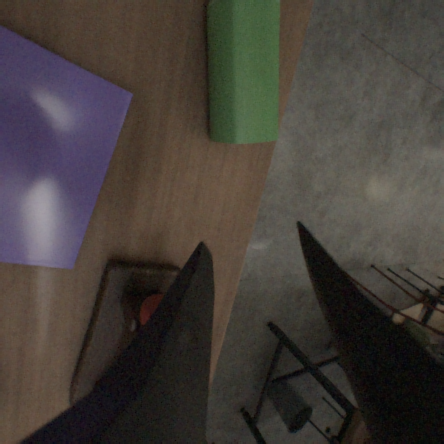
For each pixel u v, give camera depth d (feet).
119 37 0.729
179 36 0.800
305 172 5.195
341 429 4.603
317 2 4.107
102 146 0.765
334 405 9.996
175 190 0.959
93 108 0.724
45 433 0.198
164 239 1.003
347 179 5.904
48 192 0.738
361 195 6.366
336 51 4.592
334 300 0.234
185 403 0.277
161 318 0.281
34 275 0.824
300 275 6.234
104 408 0.210
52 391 0.987
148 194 0.915
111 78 0.751
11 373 0.892
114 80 0.756
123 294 0.907
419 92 6.124
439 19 5.603
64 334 0.935
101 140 0.759
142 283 0.945
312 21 4.173
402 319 6.314
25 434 0.993
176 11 0.775
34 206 0.733
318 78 4.596
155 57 0.787
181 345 0.281
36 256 0.777
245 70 0.738
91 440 0.179
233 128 0.791
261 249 5.308
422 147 6.983
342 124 5.255
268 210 5.051
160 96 0.829
